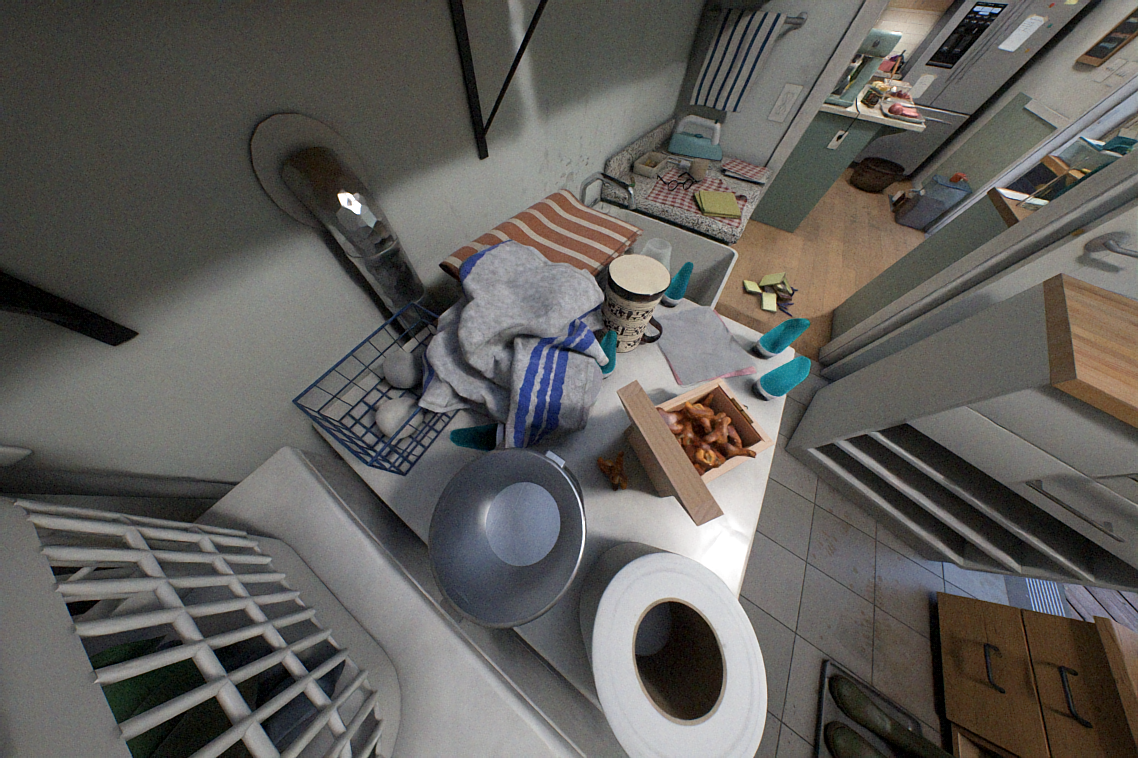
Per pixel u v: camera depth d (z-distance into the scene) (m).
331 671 0.241
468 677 0.262
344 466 0.479
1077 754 0.618
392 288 0.429
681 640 0.259
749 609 1.020
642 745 0.175
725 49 0.958
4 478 0.208
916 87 2.777
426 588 0.324
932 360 0.955
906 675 0.914
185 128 0.233
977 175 2.398
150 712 0.116
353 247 0.356
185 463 0.360
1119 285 0.783
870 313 1.557
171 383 0.310
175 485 0.317
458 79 0.408
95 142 0.202
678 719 0.182
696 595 0.221
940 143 2.940
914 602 1.030
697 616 0.227
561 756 0.235
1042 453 0.652
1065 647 0.710
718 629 0.209
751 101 1.061
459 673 0.263
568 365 0.349
